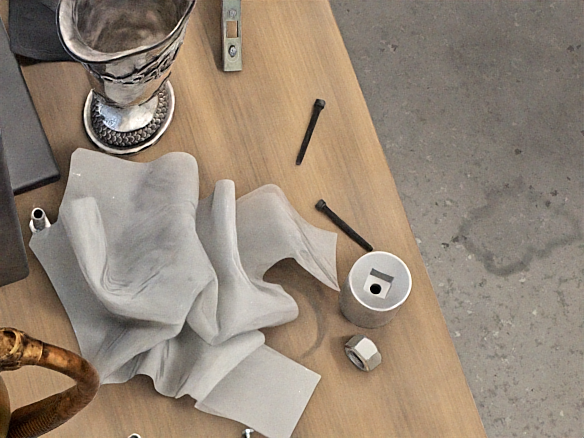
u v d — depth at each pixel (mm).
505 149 1846
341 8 1896
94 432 956
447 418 959
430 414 959
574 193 1831
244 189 1000
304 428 957
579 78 1871
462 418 959
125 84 883
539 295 1796
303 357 969
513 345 1780
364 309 937
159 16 928
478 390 1765
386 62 1876
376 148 1007
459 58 1878
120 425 957
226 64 1014
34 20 1029
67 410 754
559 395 1764
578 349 1779
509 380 1769
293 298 980
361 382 965
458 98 1864
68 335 973
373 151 1007
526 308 1792
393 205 997
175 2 897
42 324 975
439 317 976
